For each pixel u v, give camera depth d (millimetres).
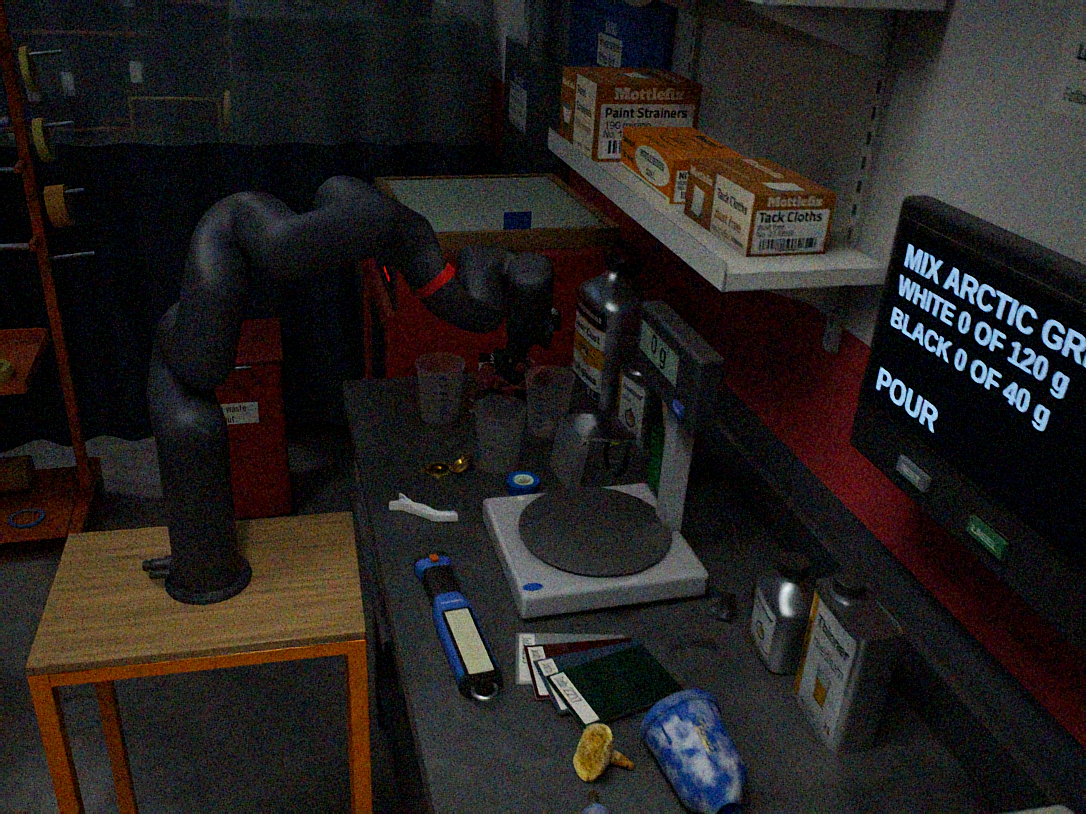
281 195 3094
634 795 1110
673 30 1867
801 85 1454
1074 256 987
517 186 2411
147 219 3041
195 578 1440
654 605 1418
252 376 2930
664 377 1381
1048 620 875
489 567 1478
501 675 1235
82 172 2898
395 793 2232
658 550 1434
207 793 2204
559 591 1356
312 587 1494
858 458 1383
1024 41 1029
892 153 1257
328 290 3260
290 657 1405
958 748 1175
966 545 973
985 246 916
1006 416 900
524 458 1777
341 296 3273
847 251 1315
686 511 1648
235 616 1425
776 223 1258
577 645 1323
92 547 1554
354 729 1493
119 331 3130
